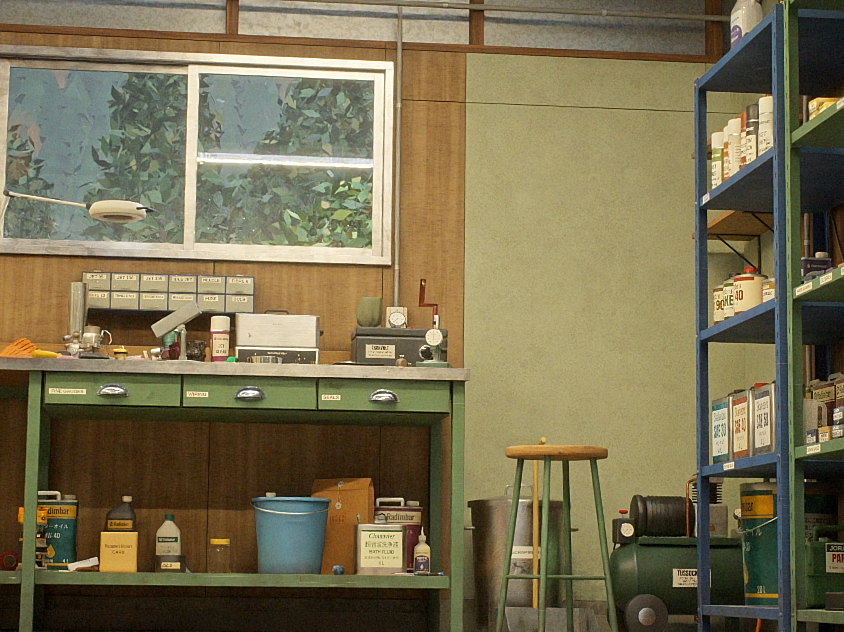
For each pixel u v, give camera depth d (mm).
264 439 7094
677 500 6834
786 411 5444
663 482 7255
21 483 6968
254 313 7148
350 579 6487
